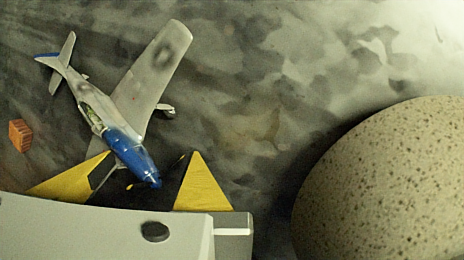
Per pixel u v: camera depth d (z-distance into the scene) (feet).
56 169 0.791
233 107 0.495
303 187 0.418
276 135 0.479
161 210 0.645
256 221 0.548
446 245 0.173
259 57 0.450
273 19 0.421
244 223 0.263
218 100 0.503
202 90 0.509
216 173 0.550
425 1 0.299
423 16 0.311
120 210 0.224
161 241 0.184
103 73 0.592
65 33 0.611
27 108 0.773
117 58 0.565
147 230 0.190
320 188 0.374
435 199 0.214
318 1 0.382
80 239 0.181
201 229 0.199
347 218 0.303
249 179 0.525
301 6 0.396
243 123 0.497
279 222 0.527
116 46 0.557
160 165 0.601
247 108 0.486
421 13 0.311
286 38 0.423
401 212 0.239
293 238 0.442
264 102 0.470
